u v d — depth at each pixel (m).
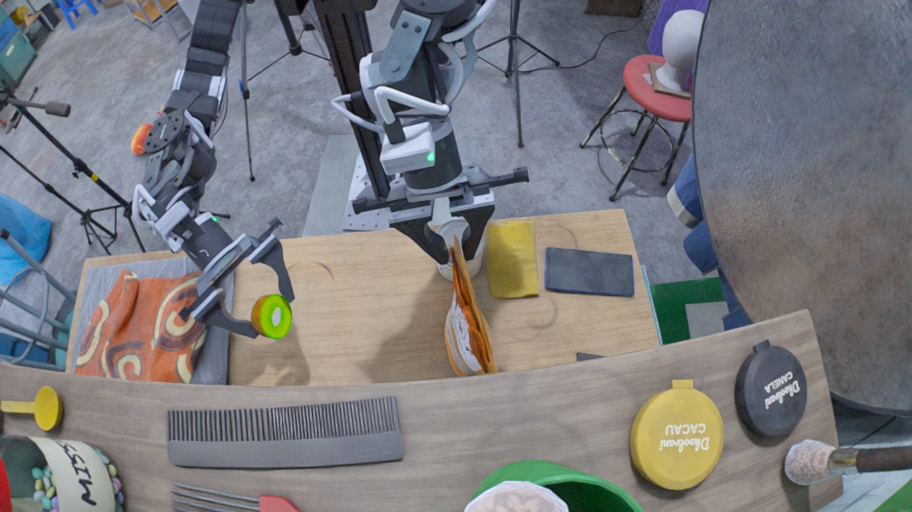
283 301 0.466
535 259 0.655
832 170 0.319
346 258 0.661
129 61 2.212
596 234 0.677
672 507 0.202
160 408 0.229
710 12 0.479
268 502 0.202
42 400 0.214
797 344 0.244
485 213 0.387
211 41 0.495
